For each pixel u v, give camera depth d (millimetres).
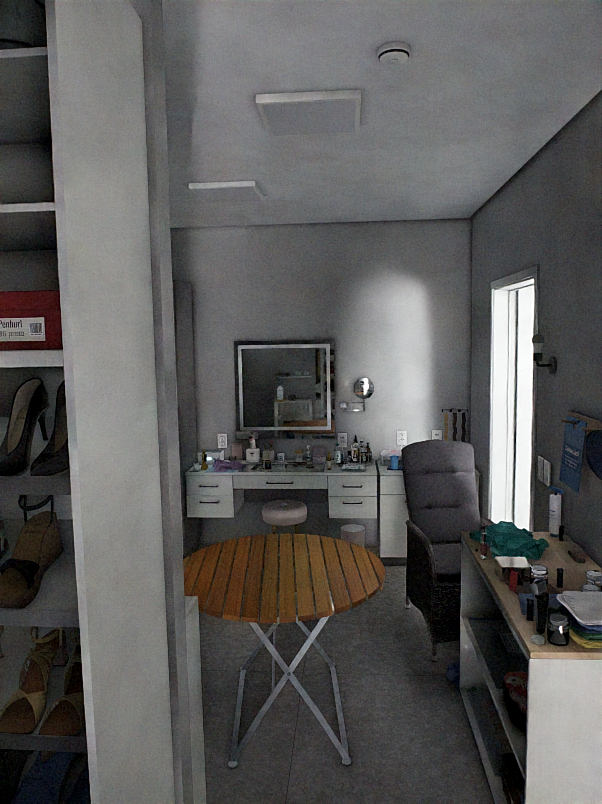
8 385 1562
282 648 3462
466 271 4824
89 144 1157
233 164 3172
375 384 4969
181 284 4694
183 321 4741
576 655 1722
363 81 2156
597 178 2364
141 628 1417
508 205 3686
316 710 2535
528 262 3292
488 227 4219
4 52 1036
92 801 1166
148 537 1475
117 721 1263
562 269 2769
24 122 1349
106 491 1224
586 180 2474
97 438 1183
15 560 1215
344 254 4884
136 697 1377
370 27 1774
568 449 2631
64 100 1054
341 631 3650
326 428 5000
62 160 1046
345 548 3061
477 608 2816
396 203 4192
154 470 1527
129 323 1363
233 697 2995
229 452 5120
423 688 3041
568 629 1755
